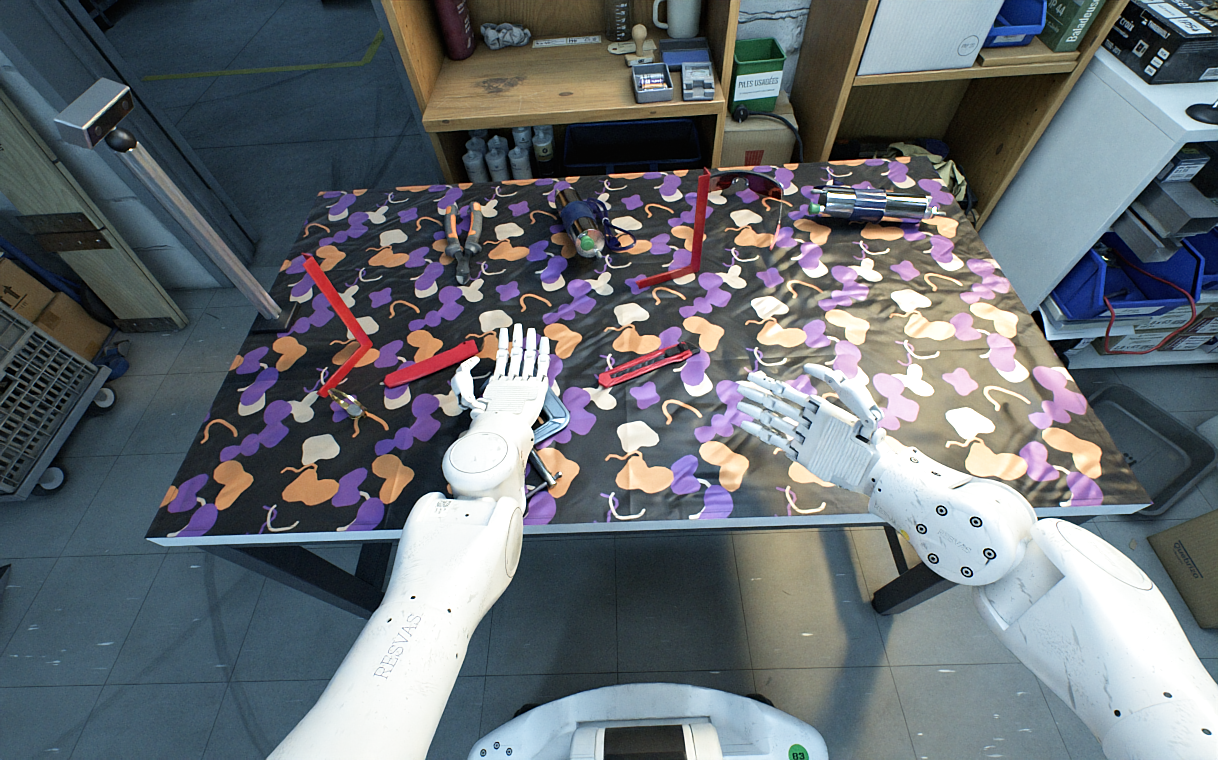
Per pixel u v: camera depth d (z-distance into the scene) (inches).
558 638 47.71
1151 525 50.51
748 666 45.56
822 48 46.52
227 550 28.53
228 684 47.06
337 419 28.91
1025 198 49.89
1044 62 41.90
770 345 30.19
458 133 51.70
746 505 24.73
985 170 52.82
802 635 46.72
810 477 25.36
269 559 30.98
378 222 39.01
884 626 46.76
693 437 26.99
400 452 27.47
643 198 38.87
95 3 137.99
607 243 34.71
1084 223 43.65
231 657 48.35
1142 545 49.50
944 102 56.20
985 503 16.98
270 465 27.46
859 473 20.99
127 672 48.12
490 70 46.50
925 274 32.74
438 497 20.56
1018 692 43.35
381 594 44.23
